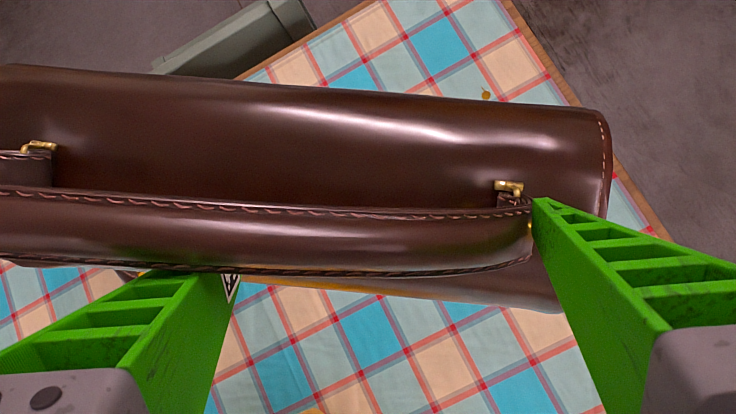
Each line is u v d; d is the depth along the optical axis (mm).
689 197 1282
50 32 1846
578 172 169
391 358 543
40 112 180
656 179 1307
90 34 1803
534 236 140
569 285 114
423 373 533
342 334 559
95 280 640
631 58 1374
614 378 93
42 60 1831
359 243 113
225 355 584
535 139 172
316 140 172
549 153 171
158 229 108
